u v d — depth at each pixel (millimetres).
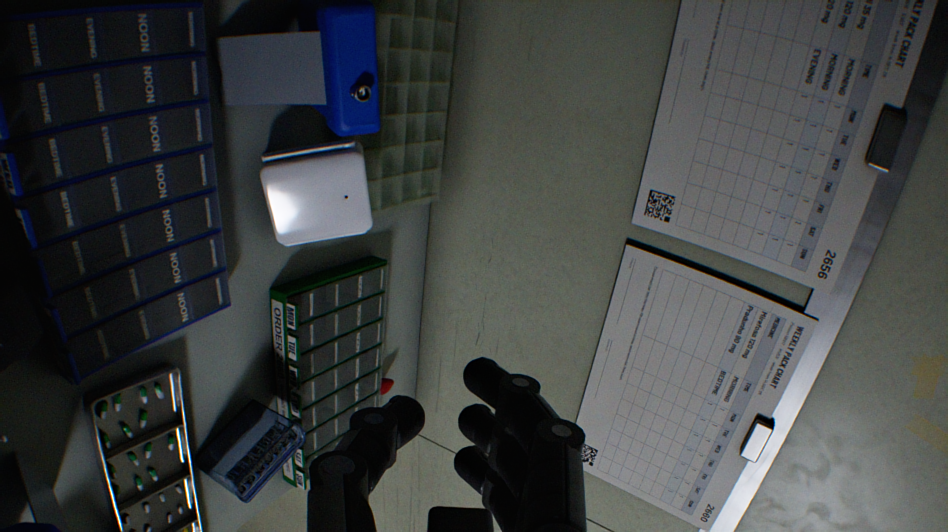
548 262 612
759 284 501
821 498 576
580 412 688
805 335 494
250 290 472
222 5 307
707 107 432
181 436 466
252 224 438
